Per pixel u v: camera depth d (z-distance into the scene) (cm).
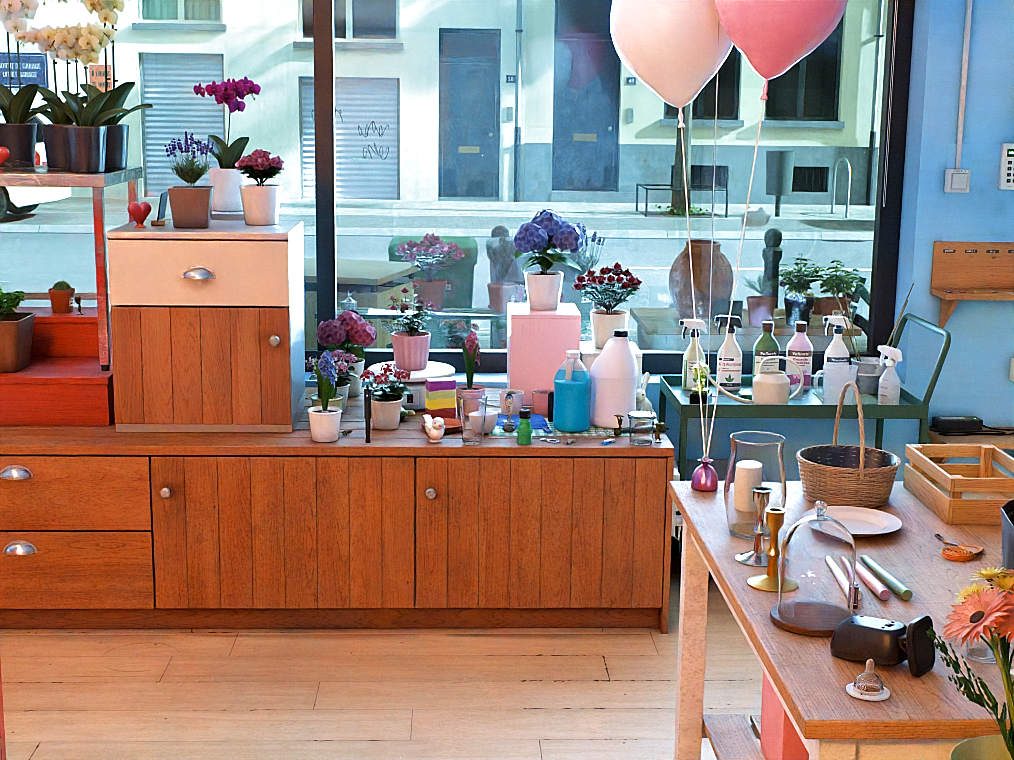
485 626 451.3
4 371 457.3
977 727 203.9
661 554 443.7
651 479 439.0
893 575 265.6
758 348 512.3
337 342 497.2
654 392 528.2
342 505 436.9
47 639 437.7
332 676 412.5
